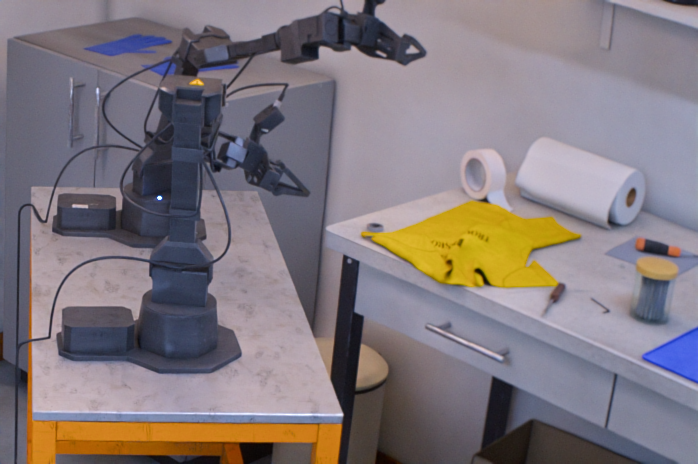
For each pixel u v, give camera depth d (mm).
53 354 2561
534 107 3154
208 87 2395
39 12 4008
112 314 2579
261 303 2775
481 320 2619
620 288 2620
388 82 3454
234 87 3462
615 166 2887
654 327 2474
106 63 3608
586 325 2471
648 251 2773
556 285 2589
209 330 2548
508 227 2824
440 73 3330
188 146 2420
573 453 3069
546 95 3122
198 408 2405
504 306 2534
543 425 3106
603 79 2997
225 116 3377
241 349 2600
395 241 2733
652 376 2328
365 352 3570
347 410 2957
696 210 2901
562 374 2507
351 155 3602
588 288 2614
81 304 2746
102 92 3573
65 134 3721
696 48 2801
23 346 4086
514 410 3406
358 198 3620
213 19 3842
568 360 2490
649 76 2907
